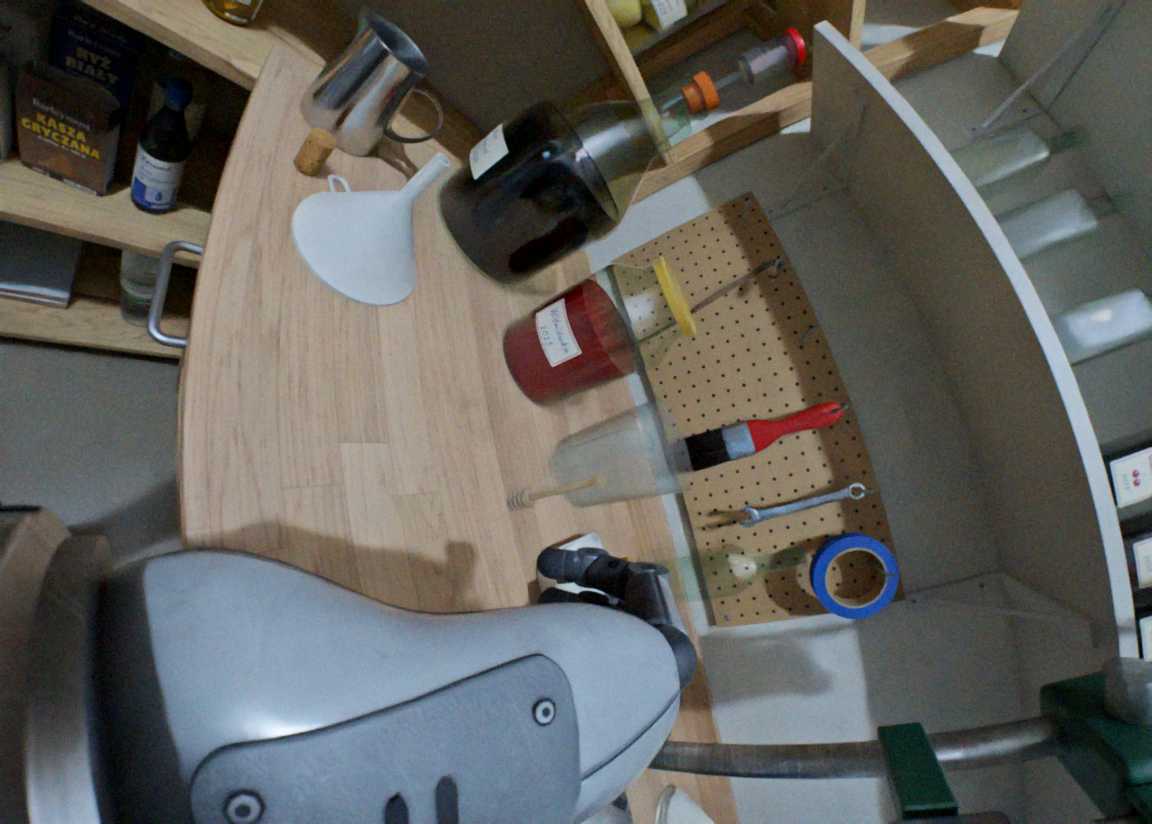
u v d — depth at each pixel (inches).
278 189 8.33
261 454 6.72
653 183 22.44
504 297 18.04
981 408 12.23
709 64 21.55
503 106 25.38
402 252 10.38
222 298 6.60
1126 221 9.03
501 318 17.19
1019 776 10.12
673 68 23.10
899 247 14.66
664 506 22.47
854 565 16.12
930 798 5.35
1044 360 7.87
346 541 7.87
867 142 12.94
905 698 14.21
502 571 12.08
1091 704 4.64
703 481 20.71
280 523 6.66
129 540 19.09
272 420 7.14
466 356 14.10
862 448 16.36
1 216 7.66
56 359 16.66
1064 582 8.28
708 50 21.56
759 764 9.15
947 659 13.41
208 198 17.36
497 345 16.21
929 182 10.29
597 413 23.59
